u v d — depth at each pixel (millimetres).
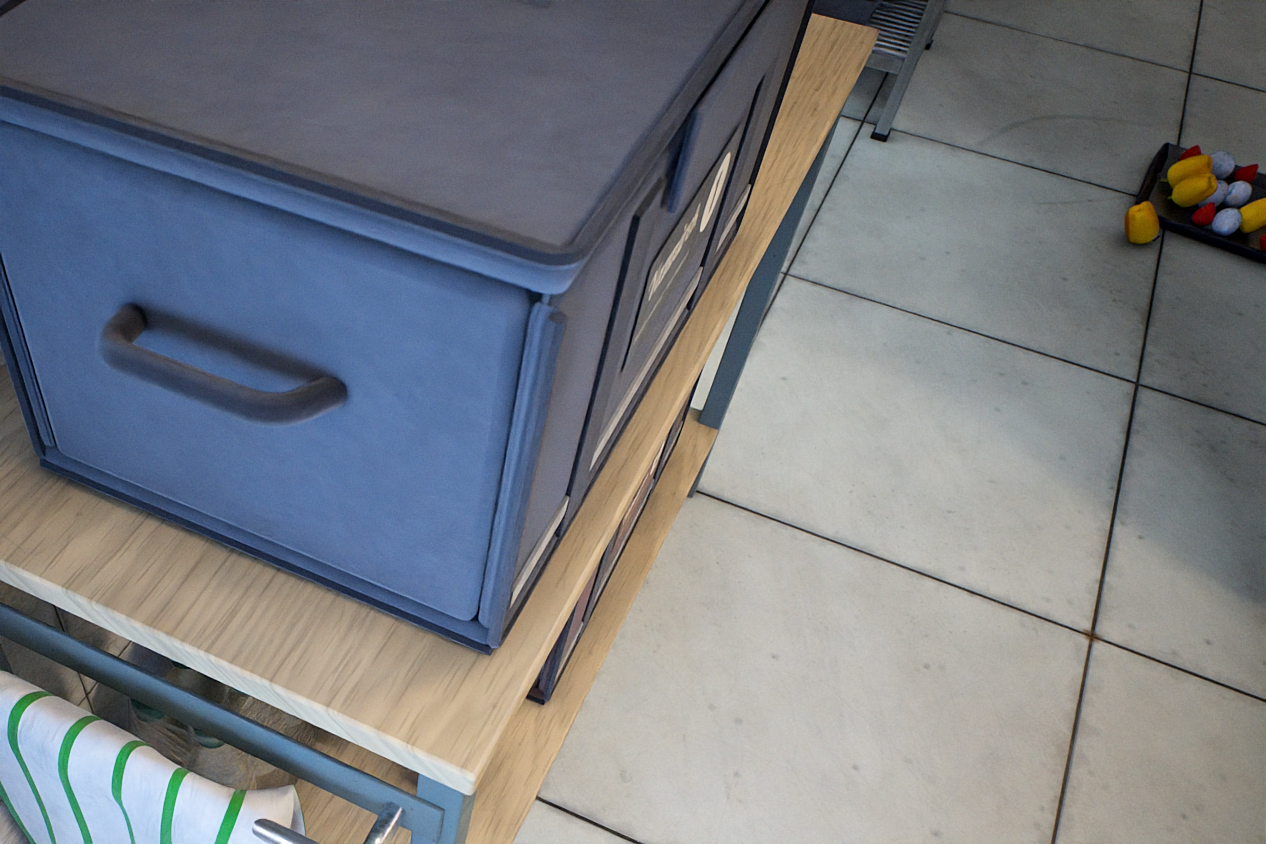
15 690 679
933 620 1432
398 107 463
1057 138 2107
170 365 496
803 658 1395
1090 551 1503
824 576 1472
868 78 2224
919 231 1923
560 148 446
